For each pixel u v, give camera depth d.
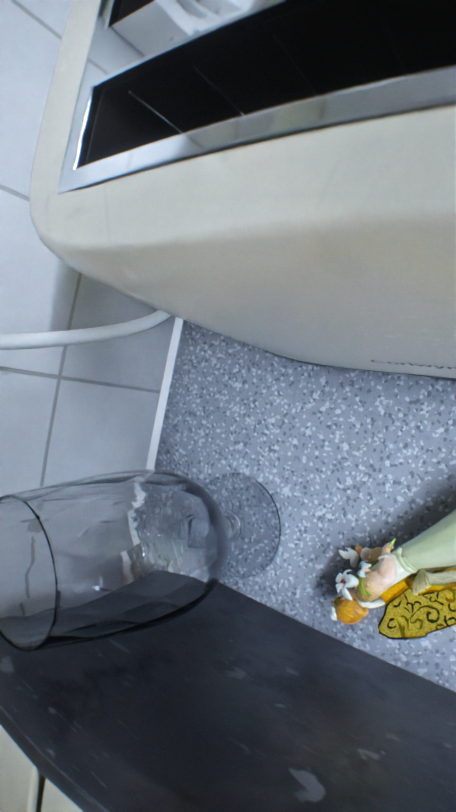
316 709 0.200
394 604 0.229
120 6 0.147
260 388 0.322
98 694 0.182
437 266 0.093
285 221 0.098
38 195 0.158
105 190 0.134
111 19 0.145
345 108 0.089
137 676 0.200
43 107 0.240
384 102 0.084
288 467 0.304
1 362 0.256
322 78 0.128
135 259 0.132
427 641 0.244
